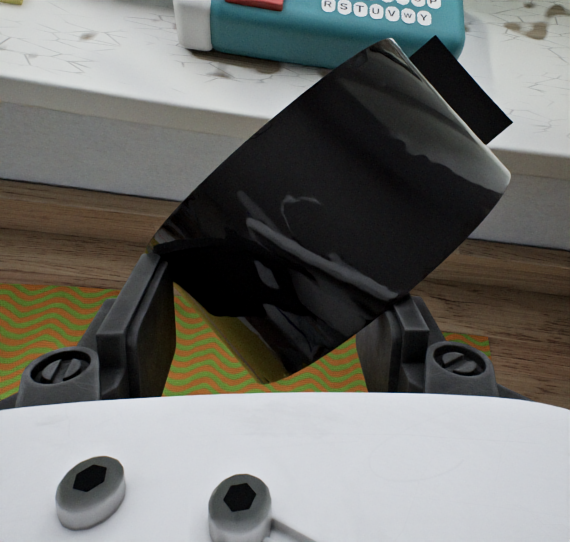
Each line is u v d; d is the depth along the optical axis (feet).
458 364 0.331
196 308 0.463
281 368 0.416
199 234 0.396
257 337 0.414
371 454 0.194
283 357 0.408
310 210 0.369
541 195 1.306
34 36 0.997
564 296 1.687
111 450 0.195
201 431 0.203
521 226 1.448
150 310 0.377
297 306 0.383
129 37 1.027
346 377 1.475
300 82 1.026
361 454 0.194
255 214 0.375
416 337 0.344
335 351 1.508
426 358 0.327
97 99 0.973
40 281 1.517
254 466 0.188
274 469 0.186
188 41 1.001
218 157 1.270
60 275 1.531
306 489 0.179
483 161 0.425
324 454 0.193
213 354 1.465
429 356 0.330
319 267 0.372
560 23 1.186
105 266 1.558
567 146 1.019
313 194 0.368
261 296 0.393
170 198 1.472
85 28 1.023
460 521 0.173
